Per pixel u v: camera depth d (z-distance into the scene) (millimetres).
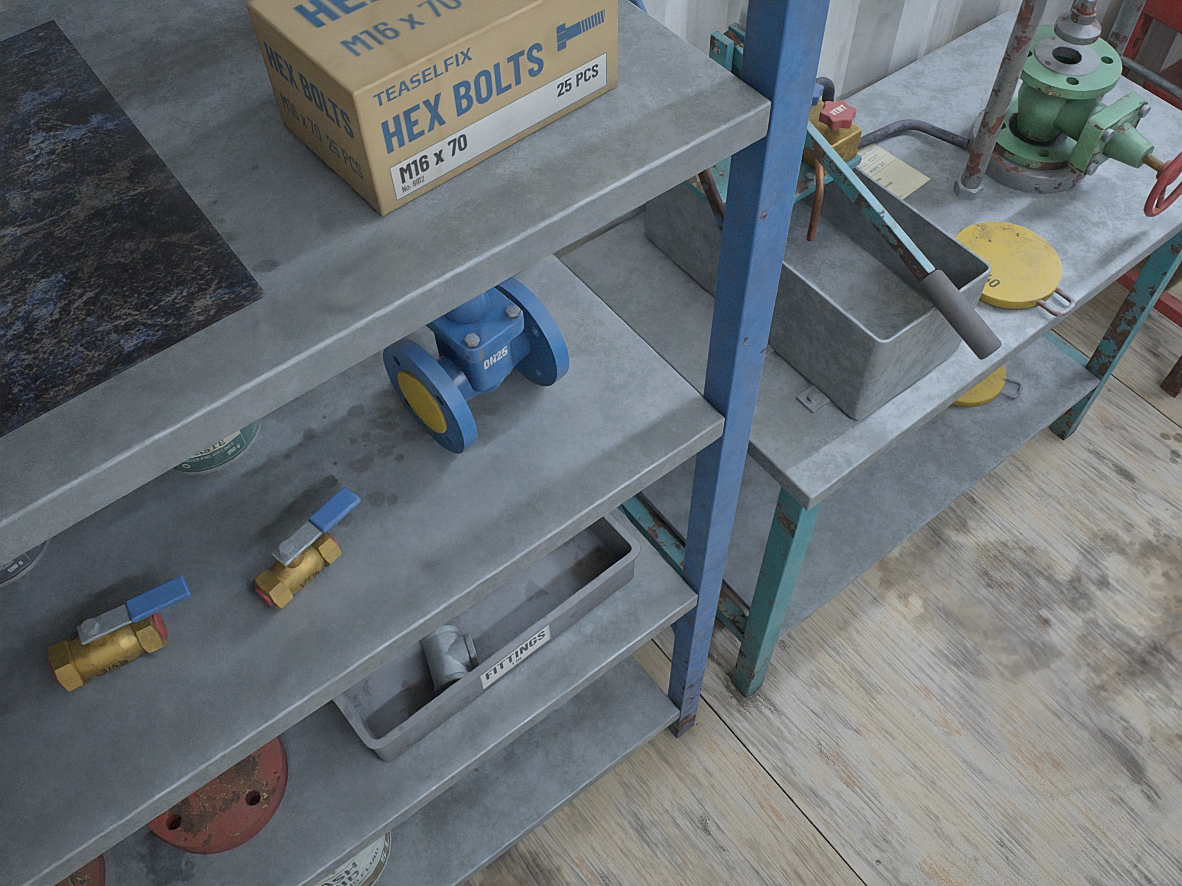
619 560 1231
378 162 587
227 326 571
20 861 750
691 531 1197
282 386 564
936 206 1445
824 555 1711
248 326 571
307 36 575
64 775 787
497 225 612
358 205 625
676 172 662
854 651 1831
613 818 1674
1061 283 1358
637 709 1634
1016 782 1692
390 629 855
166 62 713
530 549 898
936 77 1613
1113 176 1477
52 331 569
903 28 1577
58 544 905
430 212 620
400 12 586
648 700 1642
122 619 805
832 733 1747
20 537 515
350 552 897
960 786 1691
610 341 1027
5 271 596
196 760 794
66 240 610
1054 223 1423
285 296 583
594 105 675
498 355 900
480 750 1178
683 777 1710
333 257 600
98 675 820
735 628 1659
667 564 1310
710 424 968
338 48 568
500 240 606
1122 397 2140
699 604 1312
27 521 511
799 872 1620
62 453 524
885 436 1223
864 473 1802
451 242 605
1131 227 1417
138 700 822
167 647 848
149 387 548
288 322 572
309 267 596
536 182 633
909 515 1752
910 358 1193
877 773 1707
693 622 1360
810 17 640
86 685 830
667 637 1854
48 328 570
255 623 860
